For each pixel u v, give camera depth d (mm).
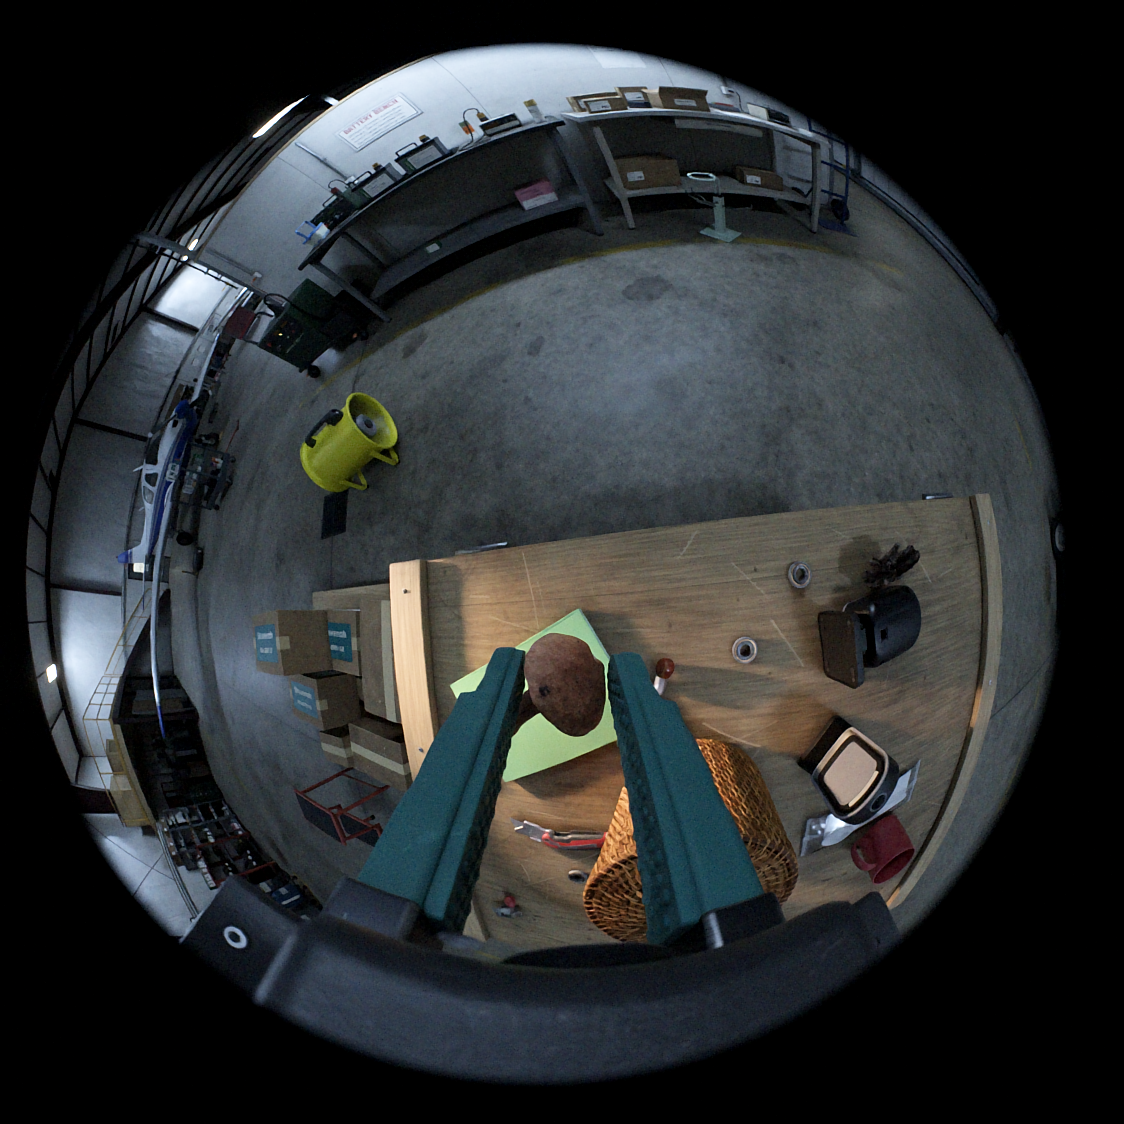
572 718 94
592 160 908
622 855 178
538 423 1289
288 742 1917
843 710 263
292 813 1978
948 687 174
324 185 687
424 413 1550
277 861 2455
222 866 1675
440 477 1452
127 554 3998
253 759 2343
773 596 321
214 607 2955
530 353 1346
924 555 225
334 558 1720
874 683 247
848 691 264
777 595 319
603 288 1240
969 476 471
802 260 809
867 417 761
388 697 973
